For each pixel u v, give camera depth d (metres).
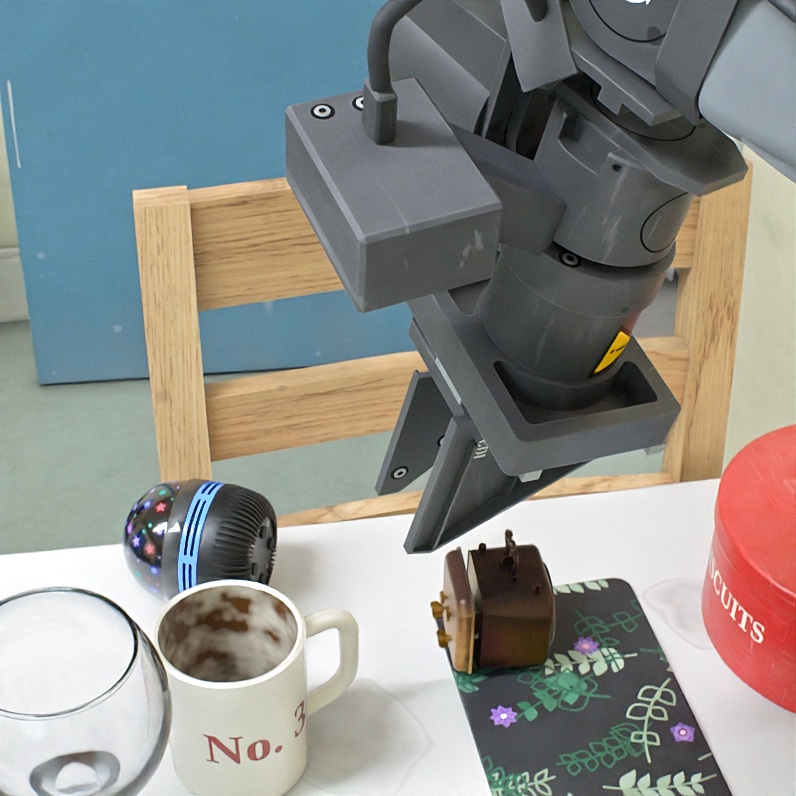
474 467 0.532
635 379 0.511
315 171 0.409
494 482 0.547
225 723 0.665
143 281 0.830
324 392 0.905
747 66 0.363
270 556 0.844
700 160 0.425
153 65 2.063
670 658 0.805
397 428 0.549
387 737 0.753
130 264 2.250
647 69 0.403
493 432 0.482
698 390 0.948
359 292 0.402
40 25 1.999
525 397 0.498
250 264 0.853
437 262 0.405
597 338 0.479
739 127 0.375
